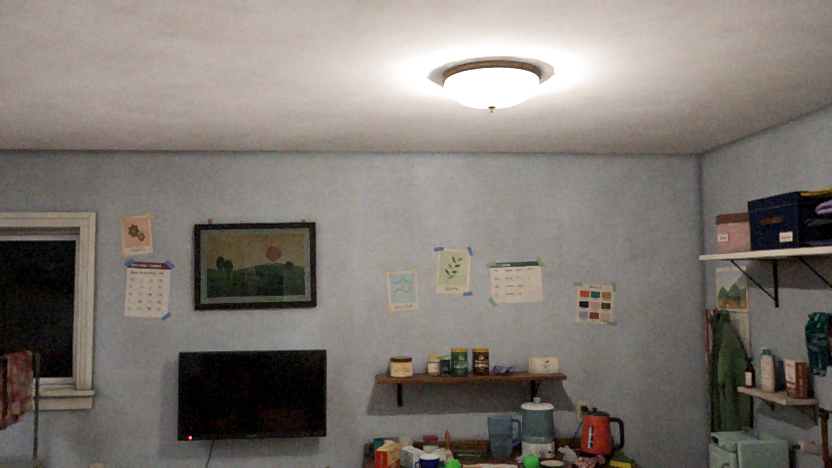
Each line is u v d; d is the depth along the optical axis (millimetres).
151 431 3590
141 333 3619
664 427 3818
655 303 3863
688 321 3872
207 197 3696
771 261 3266
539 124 3143
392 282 3746
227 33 1951
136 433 3583
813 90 2608
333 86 2496
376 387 3702
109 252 3634
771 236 2793
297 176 3744
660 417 3820
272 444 3636
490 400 3748
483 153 3840
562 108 2850
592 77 2412
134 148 3623
